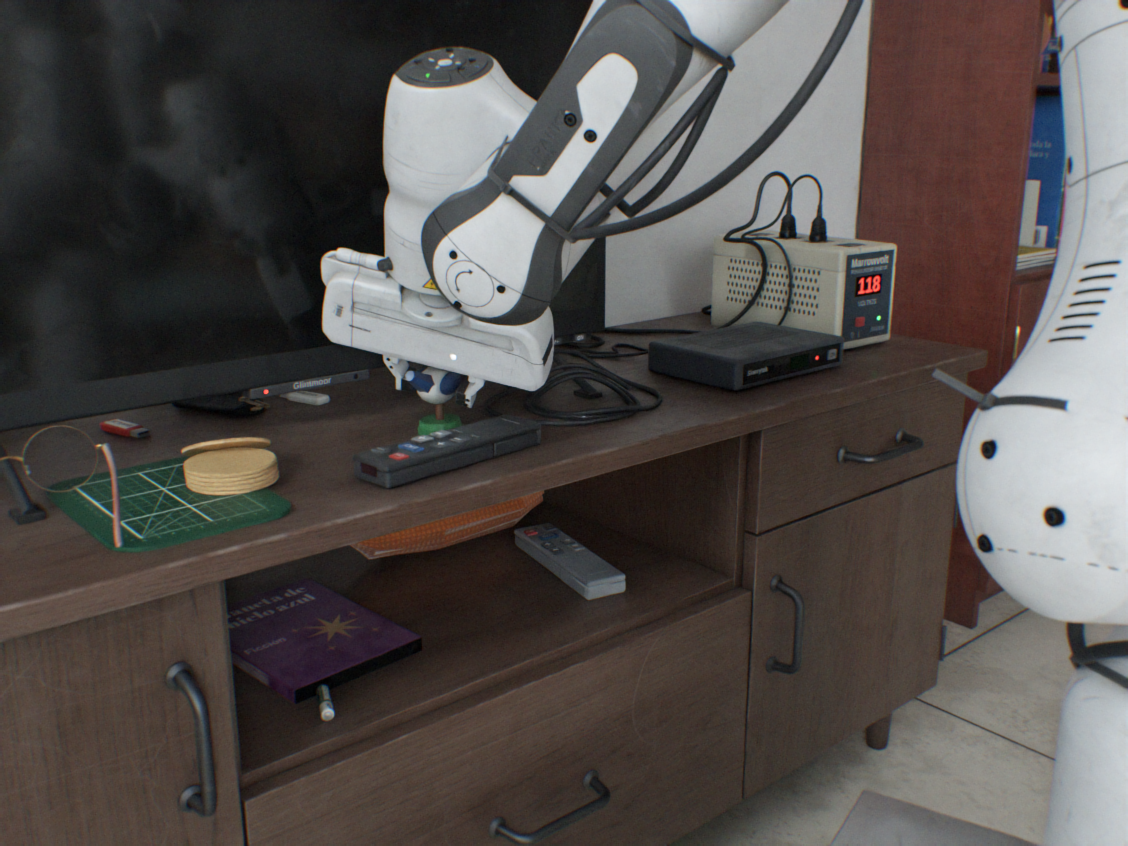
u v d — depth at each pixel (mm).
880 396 1250
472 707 940
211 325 938
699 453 1180
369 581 1164
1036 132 1887
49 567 713
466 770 949
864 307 1345
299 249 977
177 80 878
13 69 801
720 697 1168
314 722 897
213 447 881
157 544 743
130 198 873
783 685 1242
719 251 1448
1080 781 482
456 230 718
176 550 740
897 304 1865
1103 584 384
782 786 1434
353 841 884
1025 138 1651
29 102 812
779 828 1351
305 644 997
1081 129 445
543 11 1095
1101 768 468
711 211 1667
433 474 887
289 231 967
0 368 837
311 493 850
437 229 729
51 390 865
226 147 915
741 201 1707
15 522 790
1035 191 1901
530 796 1008
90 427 1025
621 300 1583
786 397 1134
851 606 1301
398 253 860
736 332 1276
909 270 1836
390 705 922
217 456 872
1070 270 438
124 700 733
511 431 945
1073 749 486
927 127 1766
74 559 725
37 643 688
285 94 939
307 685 928
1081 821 482
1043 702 1638
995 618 1908
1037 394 401
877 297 1357
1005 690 1671
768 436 1130
